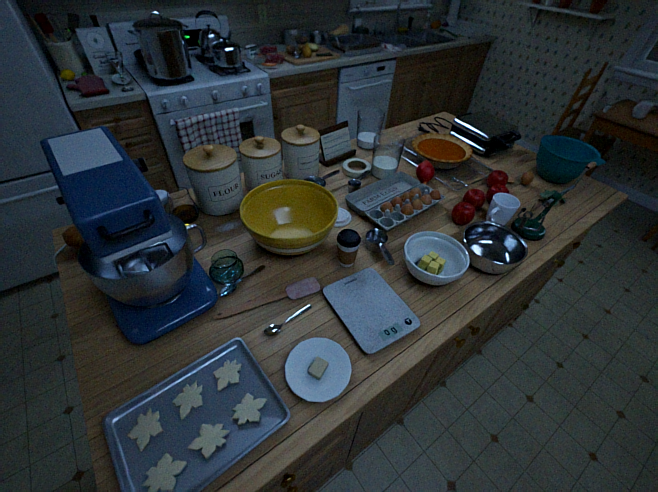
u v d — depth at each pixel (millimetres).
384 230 1028
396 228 1061
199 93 1929
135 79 1922
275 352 732
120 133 1856
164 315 743
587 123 2949
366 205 1139
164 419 622
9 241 1702
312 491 1154
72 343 724
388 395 916
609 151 2899
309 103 2491
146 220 537
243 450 591
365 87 2623
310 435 616
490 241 1017
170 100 1860
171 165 2125
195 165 942
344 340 762
